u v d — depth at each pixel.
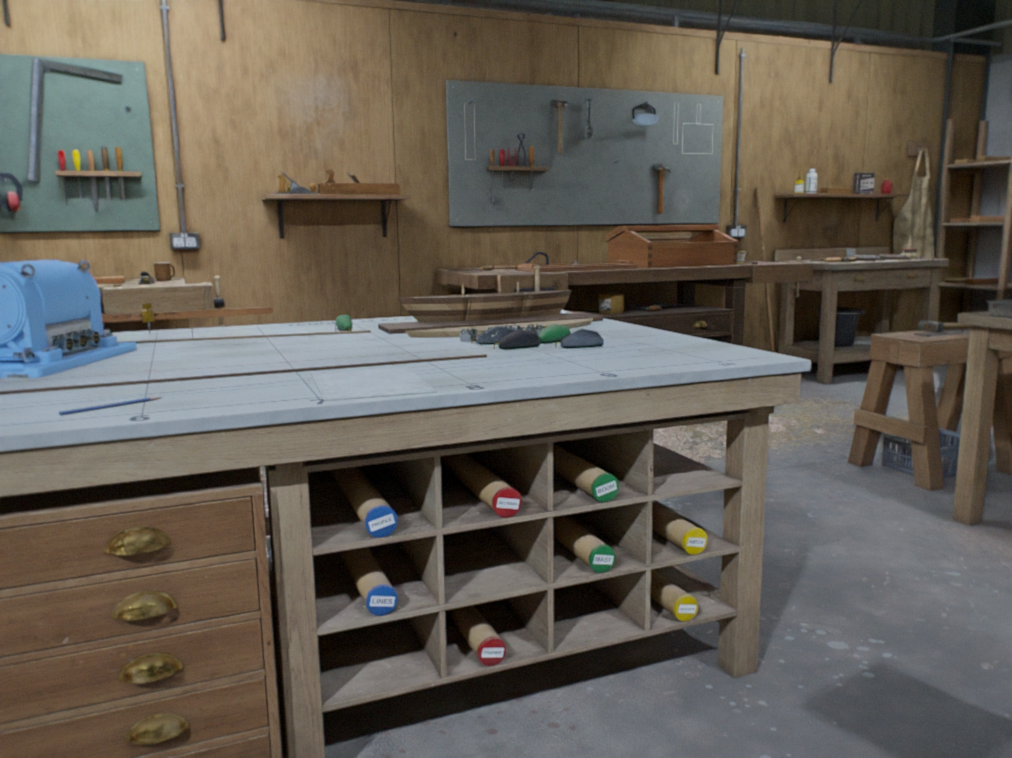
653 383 1.680
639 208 5.423
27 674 1.339
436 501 1.604
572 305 5.374
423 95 4.767
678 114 5.417
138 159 4.237
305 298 4.702
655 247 4.708
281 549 1.498
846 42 6.120
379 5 4.584
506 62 4.925
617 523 1.939
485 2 4.993
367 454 1.562
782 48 5.667
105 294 3.622
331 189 4.539
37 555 1.315
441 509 1.611
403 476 1.839
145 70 4.198
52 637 1.344
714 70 5.488
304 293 4.695
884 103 6.095
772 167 5.803
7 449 1.246
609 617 1.928
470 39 4.818
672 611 1.904
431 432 1.518
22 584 1.313
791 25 5.719
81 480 1.301
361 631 1.876
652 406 1.698
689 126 5.465
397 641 1.829
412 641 1.828
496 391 1.546
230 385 1.625
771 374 1.805
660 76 5.340
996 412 3.584
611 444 1.935
